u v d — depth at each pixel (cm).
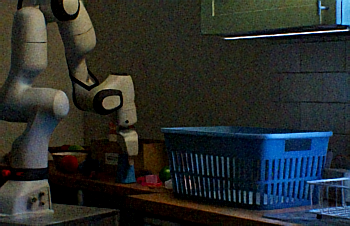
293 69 286.5
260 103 301.3
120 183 295.1
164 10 347.7
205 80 326.5
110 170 325.7
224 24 267.0
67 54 281.4
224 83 317.3
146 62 358.6
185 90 336.8
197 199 248.9
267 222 209.7
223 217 223.2
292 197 255.3
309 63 280.4
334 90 271.6
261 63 300.7
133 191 281.4
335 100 271.3
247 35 269.1
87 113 398.6
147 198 254.7
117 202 378.3
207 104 325.7
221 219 223.9
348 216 222.5
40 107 254.9
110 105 284.5
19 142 257.6
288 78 288.5
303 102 282.9
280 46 291.5
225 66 316.7
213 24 271.4
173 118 343.6
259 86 301.6
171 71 344.3
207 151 242.4
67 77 395.5
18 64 256.8
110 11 381.2
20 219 247.3
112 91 284.9
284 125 290.3
